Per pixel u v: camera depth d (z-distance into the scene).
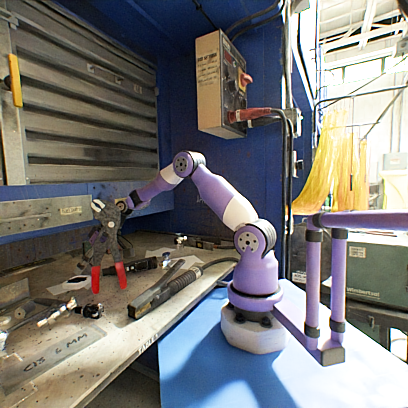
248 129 1.016
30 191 0.651
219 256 0.888
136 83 1.017
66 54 0.747
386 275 0.979
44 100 0.693
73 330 0.464
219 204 0.498
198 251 0.958
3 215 0.596
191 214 1.200
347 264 1.045
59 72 0.731
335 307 0.344
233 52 0.846
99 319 0.499
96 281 0.609
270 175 0.985
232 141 1.057
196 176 0.537
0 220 0.564
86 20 0.787
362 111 7.696
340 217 0.260
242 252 0.476
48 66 0.739
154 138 1.125
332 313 0.348
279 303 0.457
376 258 0.990
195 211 1.187
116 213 0.616
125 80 0.958
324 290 1.120
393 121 7.283
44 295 0.613
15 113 0.620
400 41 5.124
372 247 0.993
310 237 0.322
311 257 0.326
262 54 0.957
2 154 0.606
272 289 0.468
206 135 1.117
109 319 0.498
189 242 1.025
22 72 0.645
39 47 0.680
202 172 0.536
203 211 1.164
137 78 1.024
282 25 0.910
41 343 0.430
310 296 0.331
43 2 0.730
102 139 0.872
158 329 0.462
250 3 0.823
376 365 0.412
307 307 0.336
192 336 0.500
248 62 0.988
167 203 1.192
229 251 0.945
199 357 0.440
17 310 0.505
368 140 7.690
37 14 0.675
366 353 0.439
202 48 0.784
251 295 0.470
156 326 0.470
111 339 0.434
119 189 0.924
